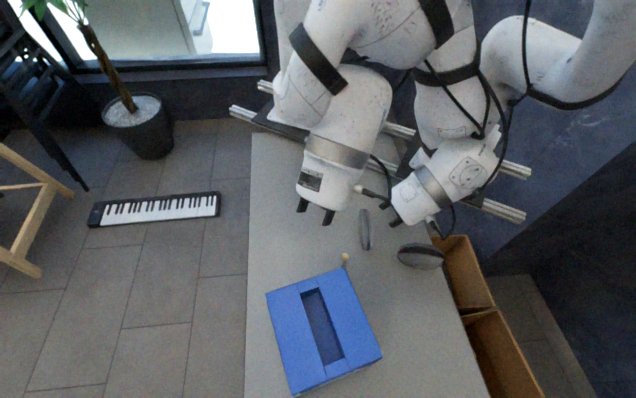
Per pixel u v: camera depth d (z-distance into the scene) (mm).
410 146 654
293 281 499
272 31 1606
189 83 1810
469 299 1187
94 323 1256
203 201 1607
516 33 392
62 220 1554
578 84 327
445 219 1478
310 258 524
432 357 434
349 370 333
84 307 1295
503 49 404
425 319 465
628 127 655
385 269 513
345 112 299
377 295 486
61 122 1951
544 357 1193
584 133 753
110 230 1521
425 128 471
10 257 1246
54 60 1495
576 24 753
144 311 1287
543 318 1282
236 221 1559
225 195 1658
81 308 1292
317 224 565
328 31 246
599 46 275
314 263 519
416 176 452
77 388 1120
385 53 270
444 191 432
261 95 1928
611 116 688
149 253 1447
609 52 278
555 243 1108
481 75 344
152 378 1141
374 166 642
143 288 1346
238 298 1323
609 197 850
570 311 1203
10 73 1388
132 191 1670
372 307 475
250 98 1938
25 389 1117
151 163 1796
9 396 1103
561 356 1196
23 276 1374
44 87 1485
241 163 1801
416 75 379
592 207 892
